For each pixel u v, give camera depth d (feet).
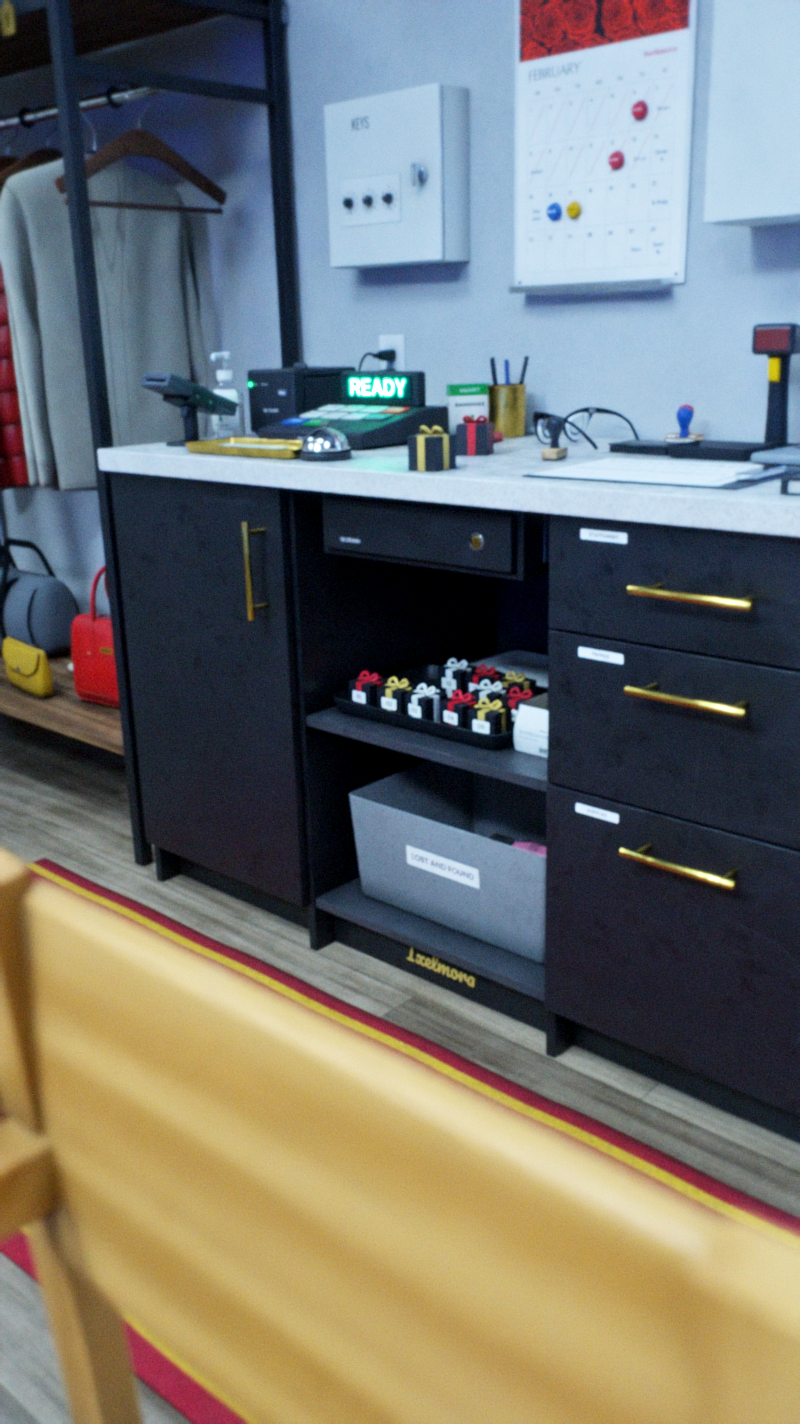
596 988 5.936
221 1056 1.410
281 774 7.194
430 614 7.689
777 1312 0.888
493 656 8.173
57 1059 1.699
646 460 6.000
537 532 5.782
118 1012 1.550
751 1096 5.753
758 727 5.003
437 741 6.543
